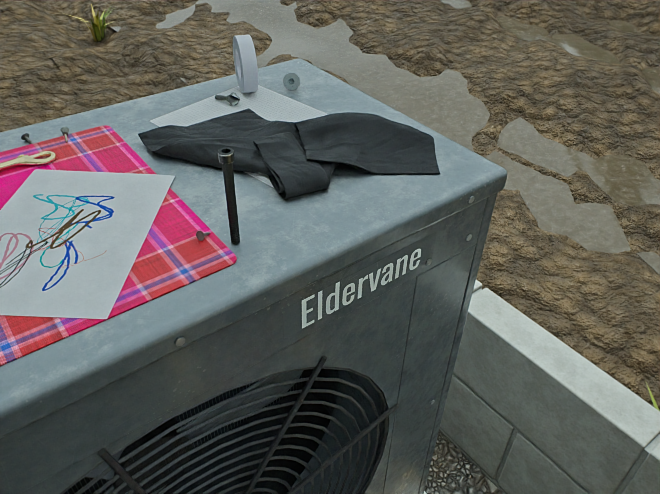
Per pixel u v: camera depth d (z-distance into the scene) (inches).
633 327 86.68
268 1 211.16
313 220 21.73
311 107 29.26
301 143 25.79
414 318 27.22
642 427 41.11
